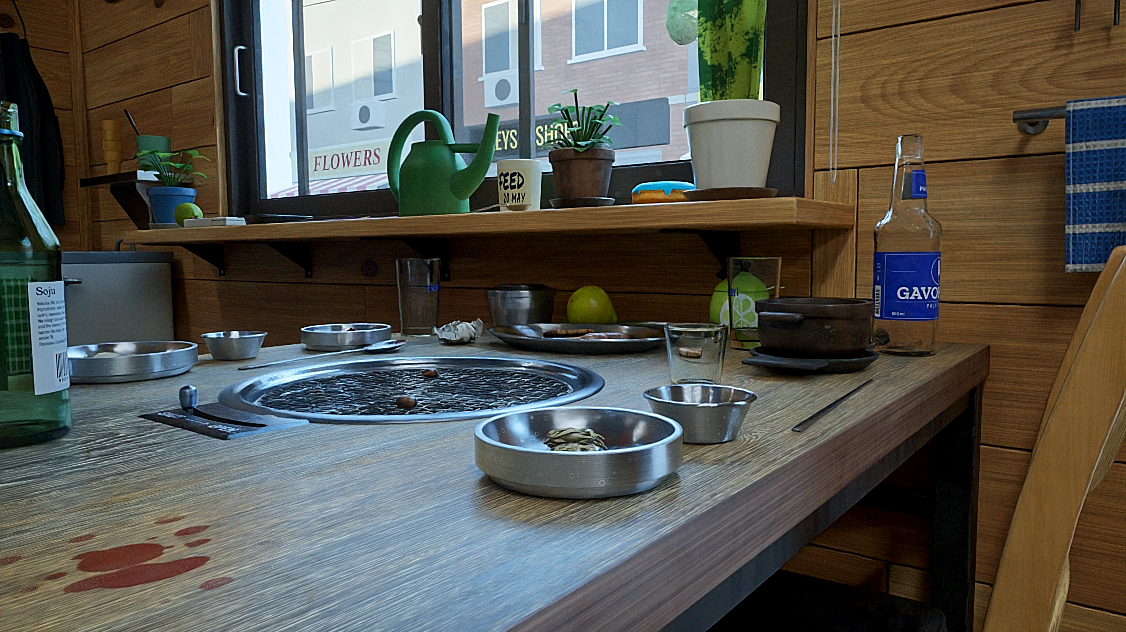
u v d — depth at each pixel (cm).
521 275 142.6
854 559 108.8
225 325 207.4
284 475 41.3
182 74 211.8
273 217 160.0
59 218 241.6
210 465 43.4
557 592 26.8
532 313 117.4
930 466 101.8
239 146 205.8
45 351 48.5
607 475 36.0
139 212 225.8
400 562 29.5
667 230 100.6
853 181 105.2
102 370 70.3
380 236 133.2
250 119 204.7
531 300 117.0
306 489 38.8
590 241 132.6
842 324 72.8
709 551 35.3
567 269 136.0
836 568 110.5
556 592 26.8
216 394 65.5
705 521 34.9
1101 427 47.7
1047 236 92.0
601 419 46.1
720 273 105.0
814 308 72.5
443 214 129.7
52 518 34.8
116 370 70.7
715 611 38.7
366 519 34.4
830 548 111.3
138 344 82.8
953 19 96.4
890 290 84.8
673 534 32.6
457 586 27.4
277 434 50.7
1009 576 51.2
